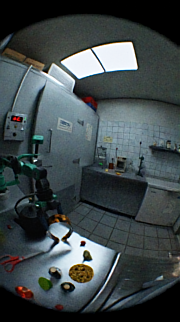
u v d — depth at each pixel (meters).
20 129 0.650
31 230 0.260
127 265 0.165
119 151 2.081
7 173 0.654
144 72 0.758
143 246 0.777
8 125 0.534
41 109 0.776
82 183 1.983
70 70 1.038
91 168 1.907
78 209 1.764
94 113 1.963
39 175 0.237
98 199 1.814
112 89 1.584
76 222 1.372
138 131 1.794
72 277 0.120
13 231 0.244
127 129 1.922
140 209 1.346
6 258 0.096
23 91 0.569
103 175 1.719
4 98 0.433
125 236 1.056
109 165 2.069
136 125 1.798
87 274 0.138
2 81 0.317
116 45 0.380
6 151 0.618
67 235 0.298
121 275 0.124
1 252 0.106
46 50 0.475
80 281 0.107
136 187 1.433
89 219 1.487
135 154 1.892
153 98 1.387
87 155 2.035
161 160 1.576
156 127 1.552
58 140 1.109
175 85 0.614
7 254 0.117
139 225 1.269
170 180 1.467
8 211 0.351
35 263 0.143
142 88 1.218
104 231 1.199
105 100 2.092
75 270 0.152
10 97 0.482
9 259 0.098
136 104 1.703
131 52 0.430
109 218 1.539
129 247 0.824
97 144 2.355
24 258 0.140
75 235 0.335
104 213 1.698
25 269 0.098
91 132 2.001
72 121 1.261
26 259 0.143
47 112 0.854
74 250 0.250
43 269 0.130
